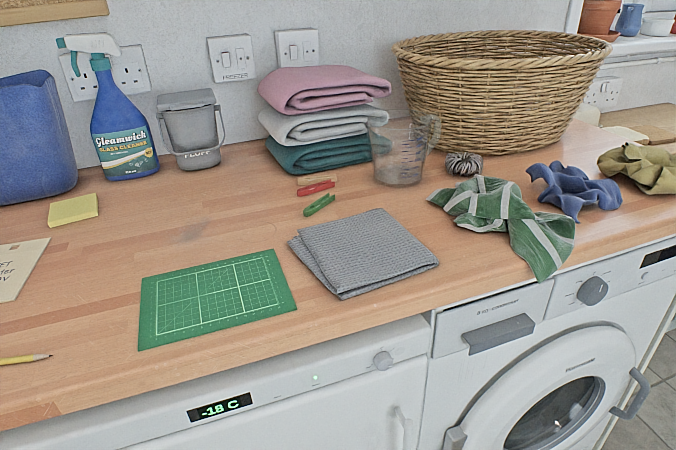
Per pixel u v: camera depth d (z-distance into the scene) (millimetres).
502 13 1043
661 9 1415
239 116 951
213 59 836
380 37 970
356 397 569
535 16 1078
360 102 796
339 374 539
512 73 732
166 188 789
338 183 780
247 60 859
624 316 820
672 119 1259
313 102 761
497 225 610
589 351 749
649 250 722
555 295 685
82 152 874
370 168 831
